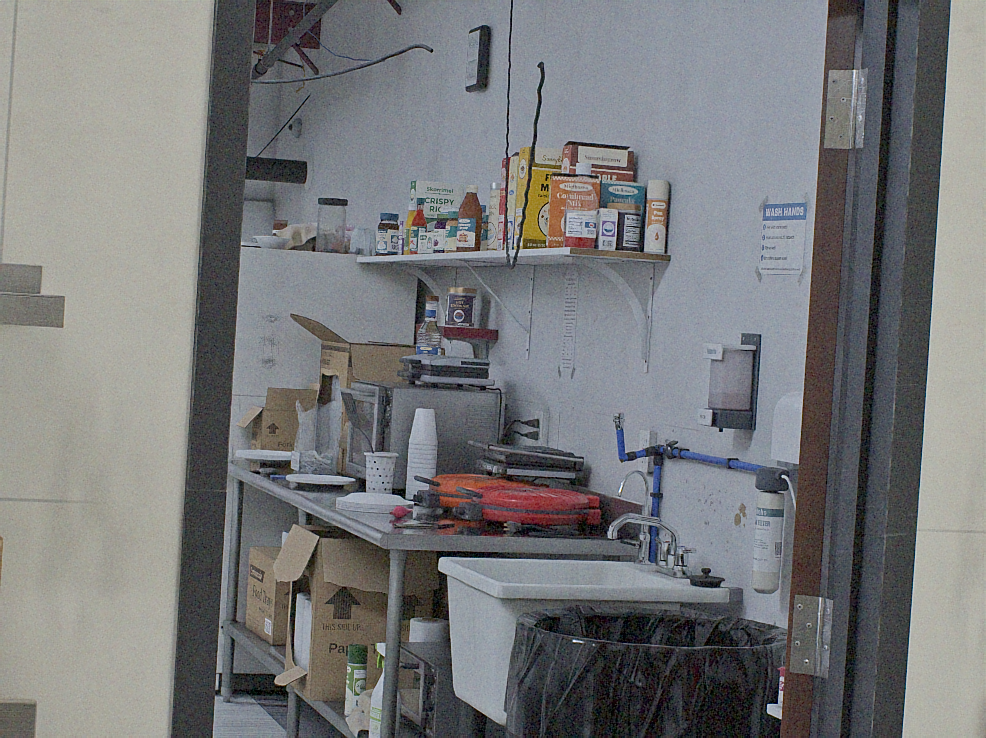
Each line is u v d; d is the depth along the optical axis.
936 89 2.891
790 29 5.192
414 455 6.661
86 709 2.588
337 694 6.378
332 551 6.336
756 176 5.340
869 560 2.932
